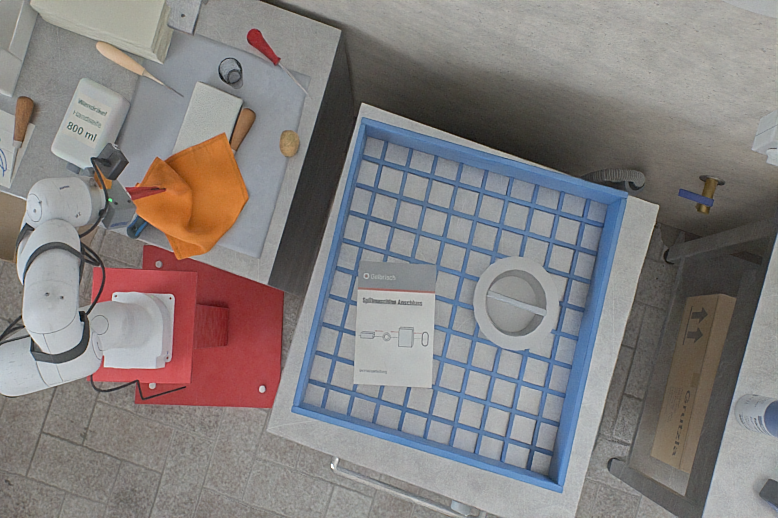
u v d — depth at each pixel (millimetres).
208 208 1843
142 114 1857
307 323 1719
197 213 1843
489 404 1698
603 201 1707
